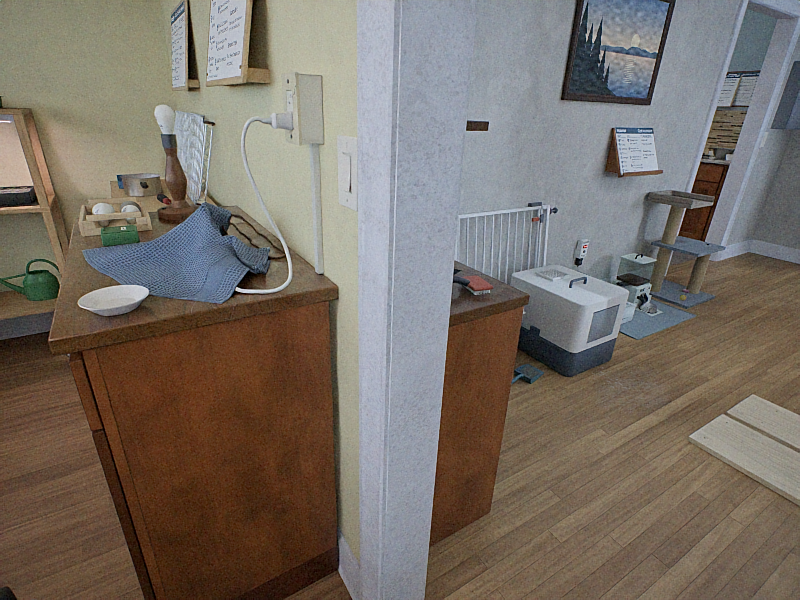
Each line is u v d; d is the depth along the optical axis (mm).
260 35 1045
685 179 3407
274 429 978
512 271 2701
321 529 1182
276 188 1166
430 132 652
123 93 2338
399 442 871
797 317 3071
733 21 2992
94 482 1546
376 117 640
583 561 1335
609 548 1378
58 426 1803
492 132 2226
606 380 2255
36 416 1854
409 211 683
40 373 2142
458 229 2300
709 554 1371
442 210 718
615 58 2492
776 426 1932
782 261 4303
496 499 1538
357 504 1086
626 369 2360
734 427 1910
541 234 2721
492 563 1319
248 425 938
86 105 2275
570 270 2555
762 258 4375
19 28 2047
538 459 1723
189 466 897
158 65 2374
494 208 2426
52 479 1552
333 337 1008
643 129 2857
